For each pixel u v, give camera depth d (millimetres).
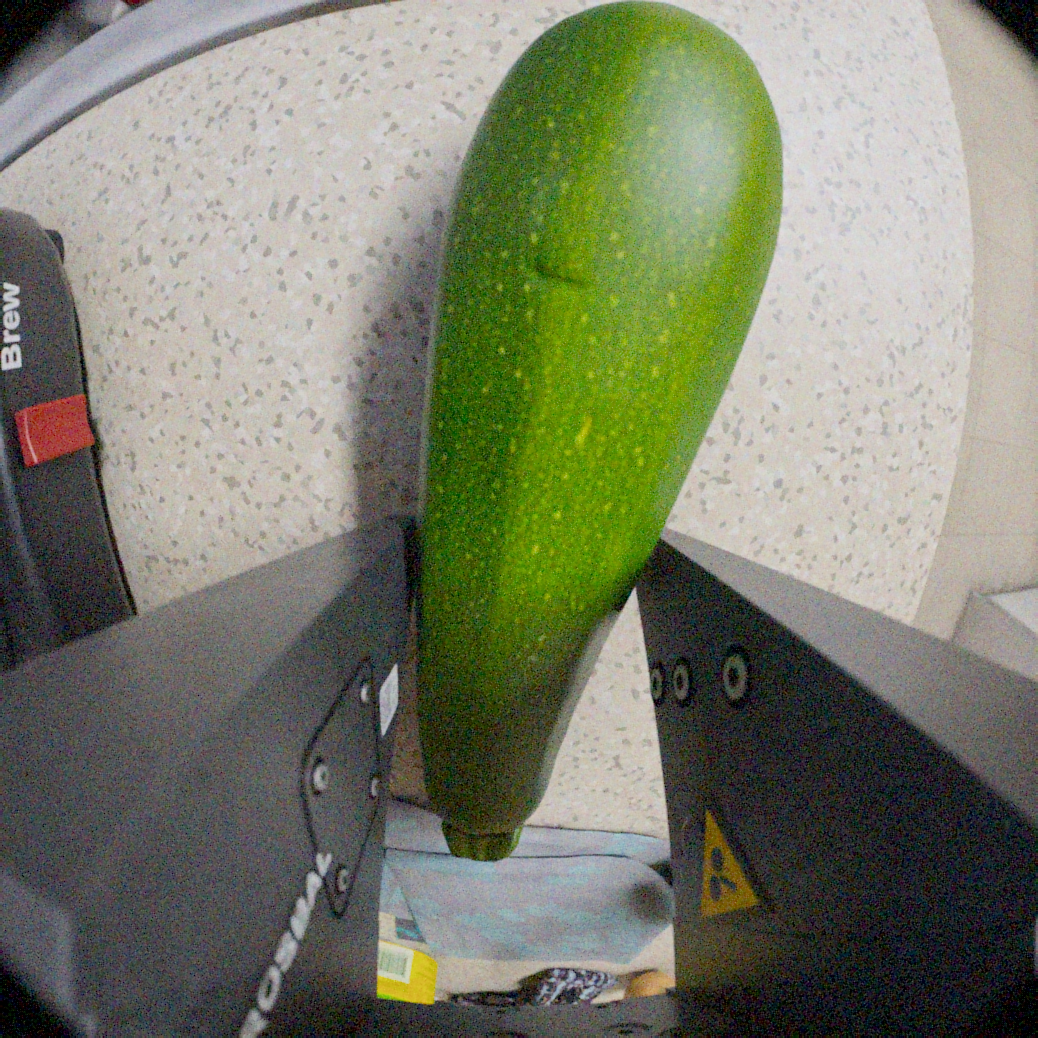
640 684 131
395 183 87
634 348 52
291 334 98
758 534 115
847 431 105
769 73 73
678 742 69
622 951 189
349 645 51
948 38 524
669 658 77
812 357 99
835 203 85
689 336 52
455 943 194
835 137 78
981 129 644
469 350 58
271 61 72
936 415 102
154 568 120
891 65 66
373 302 96
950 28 500
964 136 669
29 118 60
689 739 65
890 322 95
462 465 65
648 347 52
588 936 187
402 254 93
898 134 75
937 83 65
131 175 80
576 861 156
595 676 130
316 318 97
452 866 154
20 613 79
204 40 64
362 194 88
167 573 120
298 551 63
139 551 118
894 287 91
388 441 107
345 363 101
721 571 65
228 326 97
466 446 63
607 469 60
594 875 161
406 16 70
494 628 74
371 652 61
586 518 63
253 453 108
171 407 103
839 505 112
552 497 61
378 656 65
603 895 169
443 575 75
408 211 89
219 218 87
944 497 111
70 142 71
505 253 51
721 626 59
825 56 69
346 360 101
